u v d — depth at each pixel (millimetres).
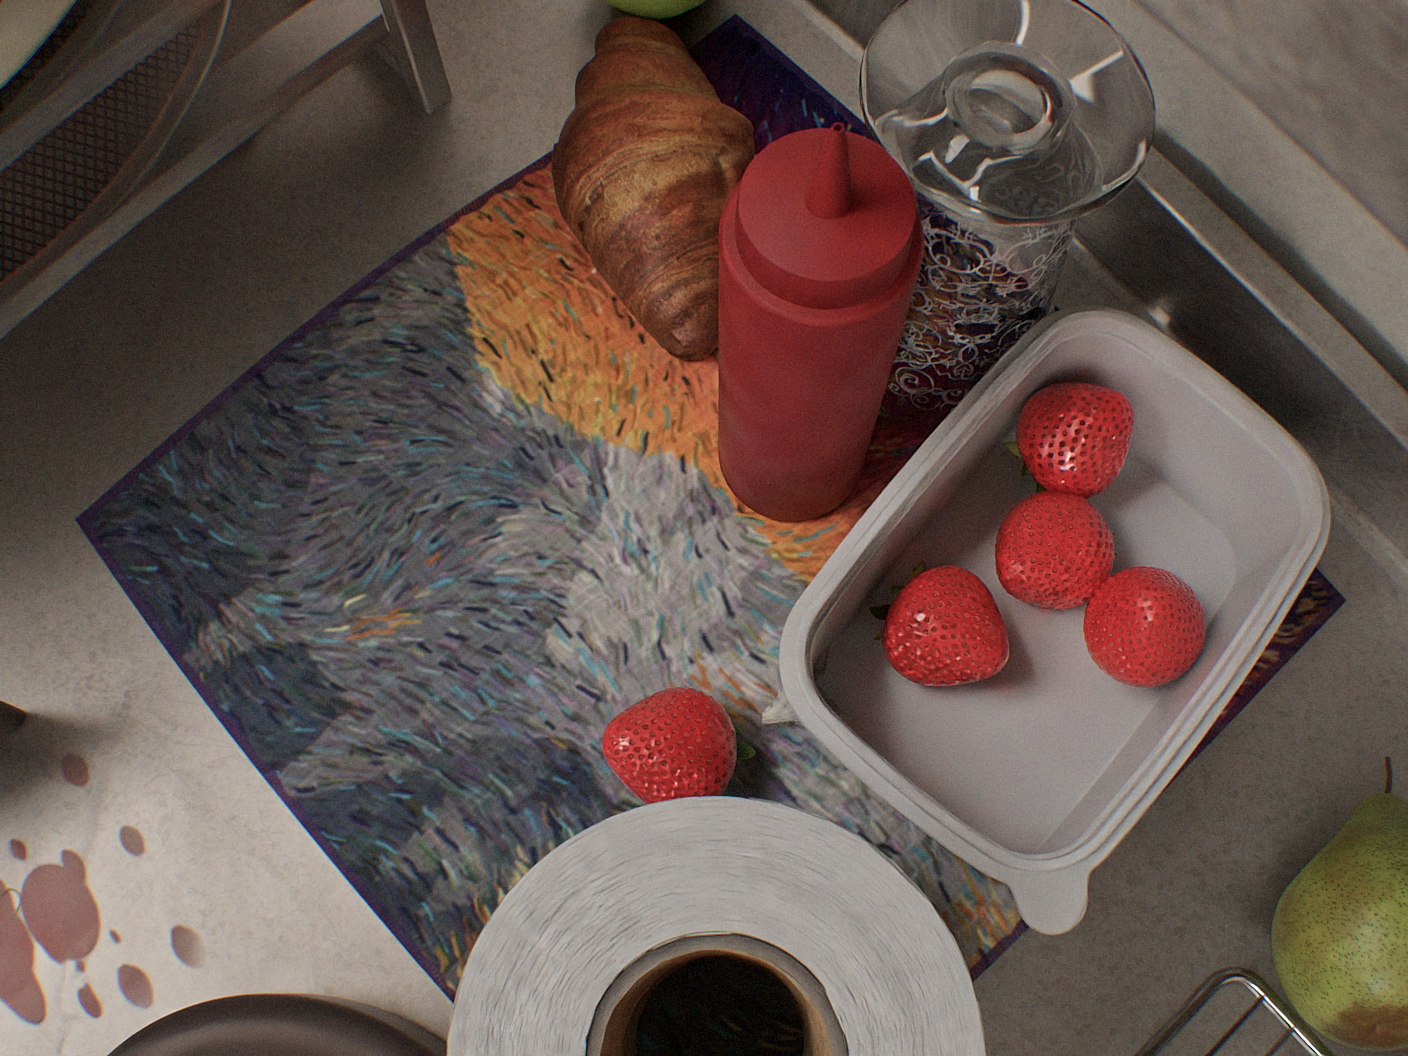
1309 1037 440
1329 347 472
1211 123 488
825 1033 337
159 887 465
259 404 515
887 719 489
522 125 553
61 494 503
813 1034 395
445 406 517
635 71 516
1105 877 479
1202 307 510
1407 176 120
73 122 549
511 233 538
